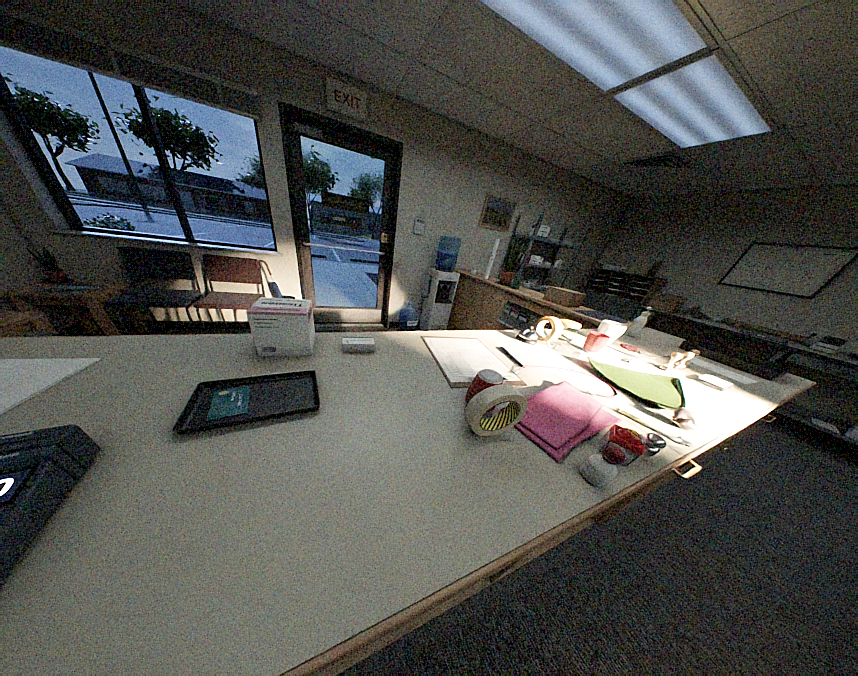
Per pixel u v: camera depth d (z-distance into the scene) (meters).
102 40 1.330
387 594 0.216
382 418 0.420
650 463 0.420
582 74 1.403
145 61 1.421
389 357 0.630
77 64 1.342
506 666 0.737
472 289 2.775
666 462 0.429
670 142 1.931
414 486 0.314
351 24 1.331
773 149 1.796
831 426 2.061
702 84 1.321
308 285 2.680
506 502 0.314
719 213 2.788
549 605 0.886
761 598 1.006
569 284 4.148
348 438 0.369
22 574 0.190
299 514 0.263
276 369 0.503
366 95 1.871
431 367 0.616
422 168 2.335
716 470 1.687
